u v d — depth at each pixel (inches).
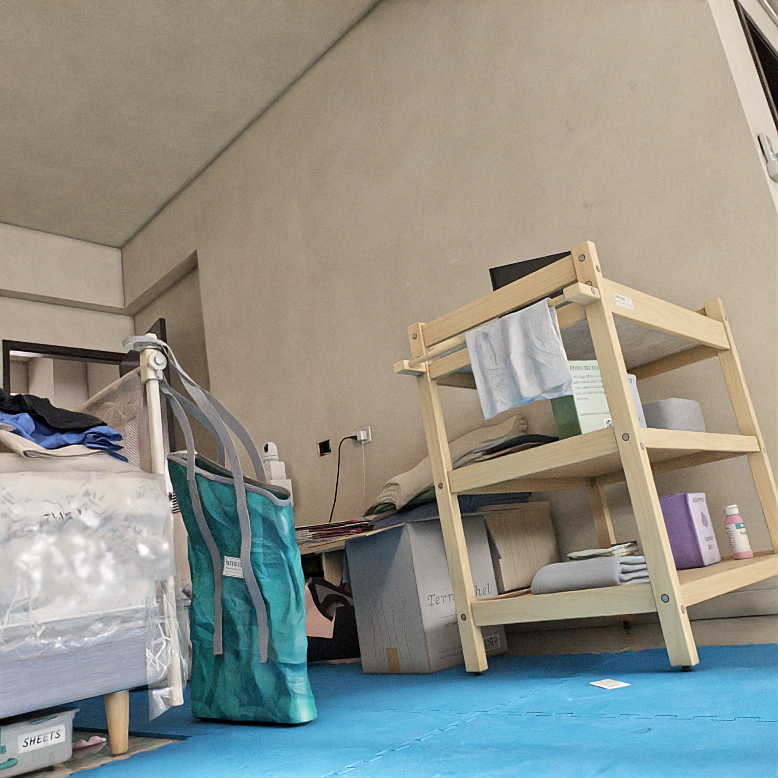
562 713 46.74
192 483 69.07
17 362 245.53
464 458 96.03
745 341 84.54
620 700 47.82
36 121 153.39
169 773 47.54
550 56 107.17
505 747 40.62
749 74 95.95
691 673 52.95
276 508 60.85
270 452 143.63
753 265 84.49
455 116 120.02
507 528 93.18
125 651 58.86
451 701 56.98
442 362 73.30
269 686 59.27
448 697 58.92
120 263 210.45
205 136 167.14
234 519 64.76
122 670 58.26
